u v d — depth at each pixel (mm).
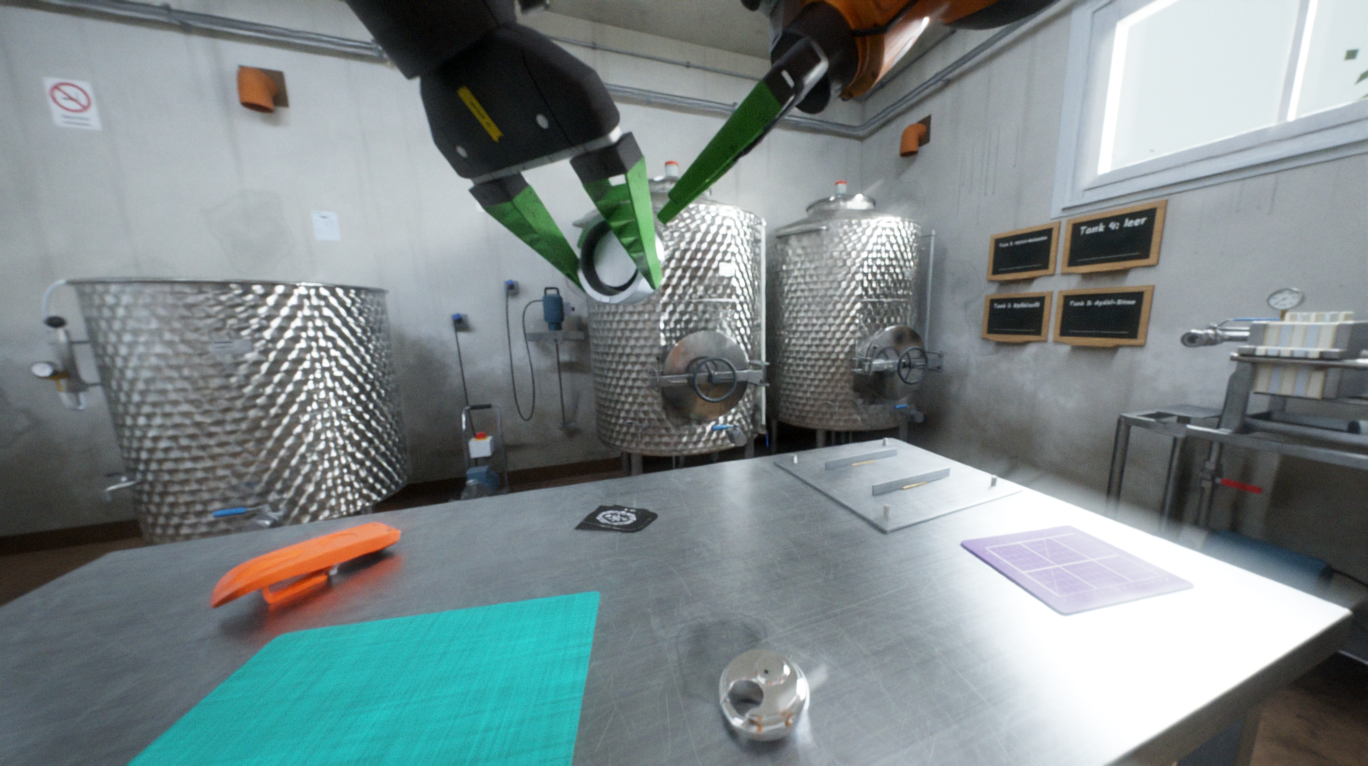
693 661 347
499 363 2571
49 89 1797
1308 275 1302
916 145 2621
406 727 293
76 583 467
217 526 1438
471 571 477
